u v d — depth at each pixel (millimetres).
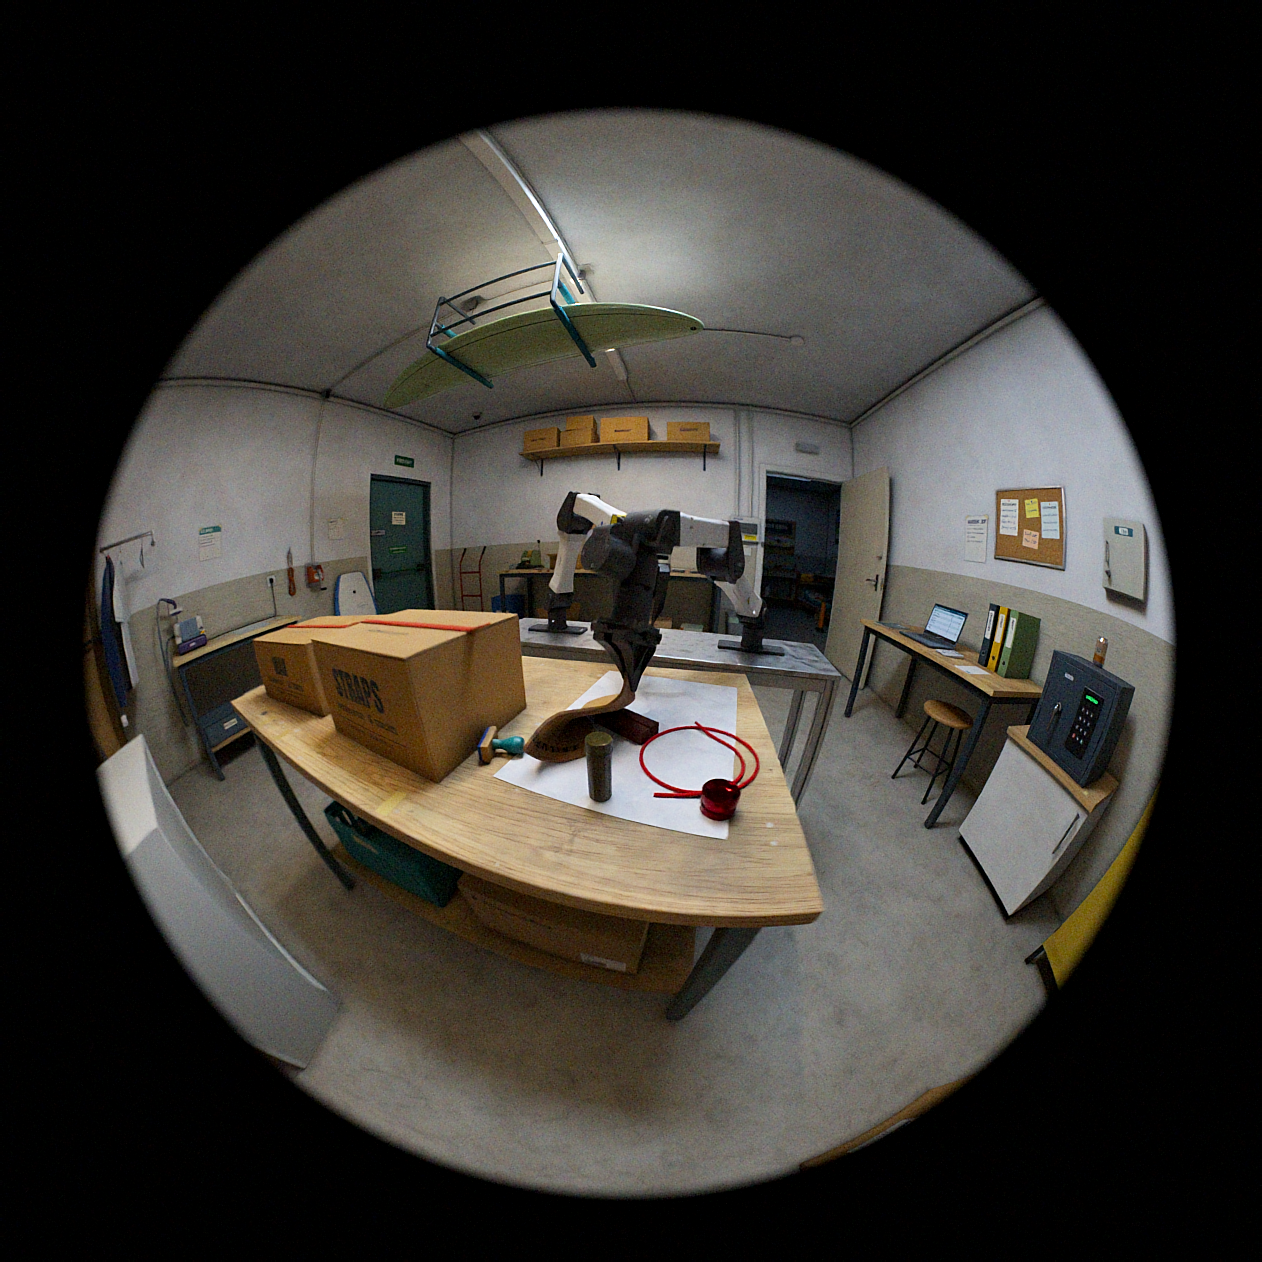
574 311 938
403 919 661
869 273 508
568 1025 452
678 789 367
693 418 2921
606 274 992
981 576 1150
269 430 1026
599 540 408
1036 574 692
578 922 487
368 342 1055
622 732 488
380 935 568
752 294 1048
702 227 562
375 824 282
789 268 727
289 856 669
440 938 642
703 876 252
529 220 462
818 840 1074
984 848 614
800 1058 276
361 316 760
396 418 2373
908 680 1894
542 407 2989
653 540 455
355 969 406
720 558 635
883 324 871
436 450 3174
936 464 1385
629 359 2047
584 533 894
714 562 645
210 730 782
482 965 592
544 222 495
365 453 2166
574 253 789
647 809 341
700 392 2602
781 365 1824
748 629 877
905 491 1863
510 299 1126
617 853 281
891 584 2252
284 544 1566
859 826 1098
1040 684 683
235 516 1009
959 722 1015
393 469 2606
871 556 2360
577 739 471
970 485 1095
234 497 944
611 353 1865
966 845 761
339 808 688
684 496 3226
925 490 1594
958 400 910
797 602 6771
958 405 932
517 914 507
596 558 406
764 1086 220
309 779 314
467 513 3713
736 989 549
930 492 1539
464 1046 316
